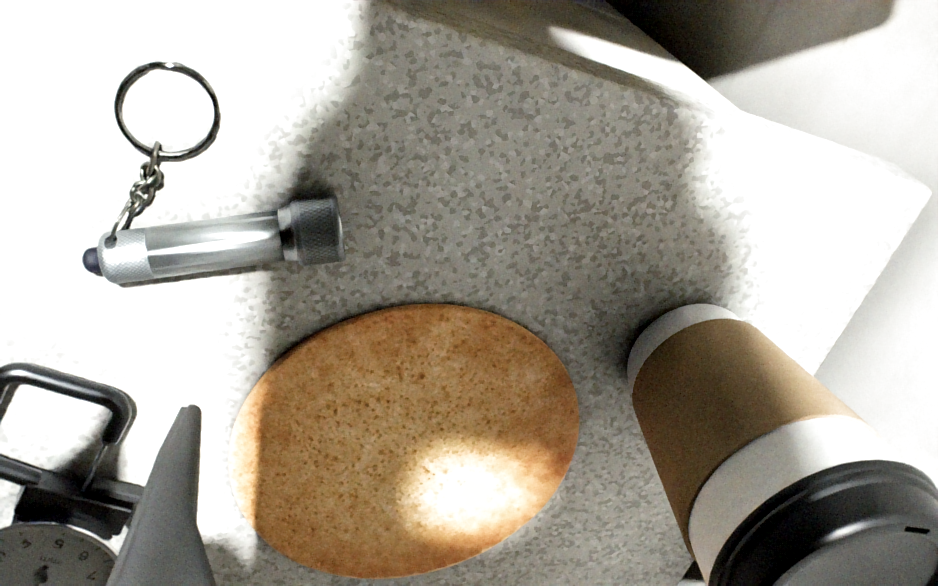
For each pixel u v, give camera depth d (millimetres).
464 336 294
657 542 375
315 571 338
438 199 270
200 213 255
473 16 348
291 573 336
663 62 423
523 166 270
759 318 323
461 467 323
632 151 276
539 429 323
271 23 233
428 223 273
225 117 242
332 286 277
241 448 297
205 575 110
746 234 303
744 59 444
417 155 261
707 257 304
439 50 246
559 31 390
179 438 137
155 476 128
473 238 279
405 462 316
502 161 268
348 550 332
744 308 319
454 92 253
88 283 258
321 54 240
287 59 238
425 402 305
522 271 290
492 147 265
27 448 282
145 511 120
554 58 262
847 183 301
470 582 361
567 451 331
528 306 297
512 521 344
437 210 271
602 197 282
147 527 117
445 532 339
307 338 283
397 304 286
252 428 294
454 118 257
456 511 334
